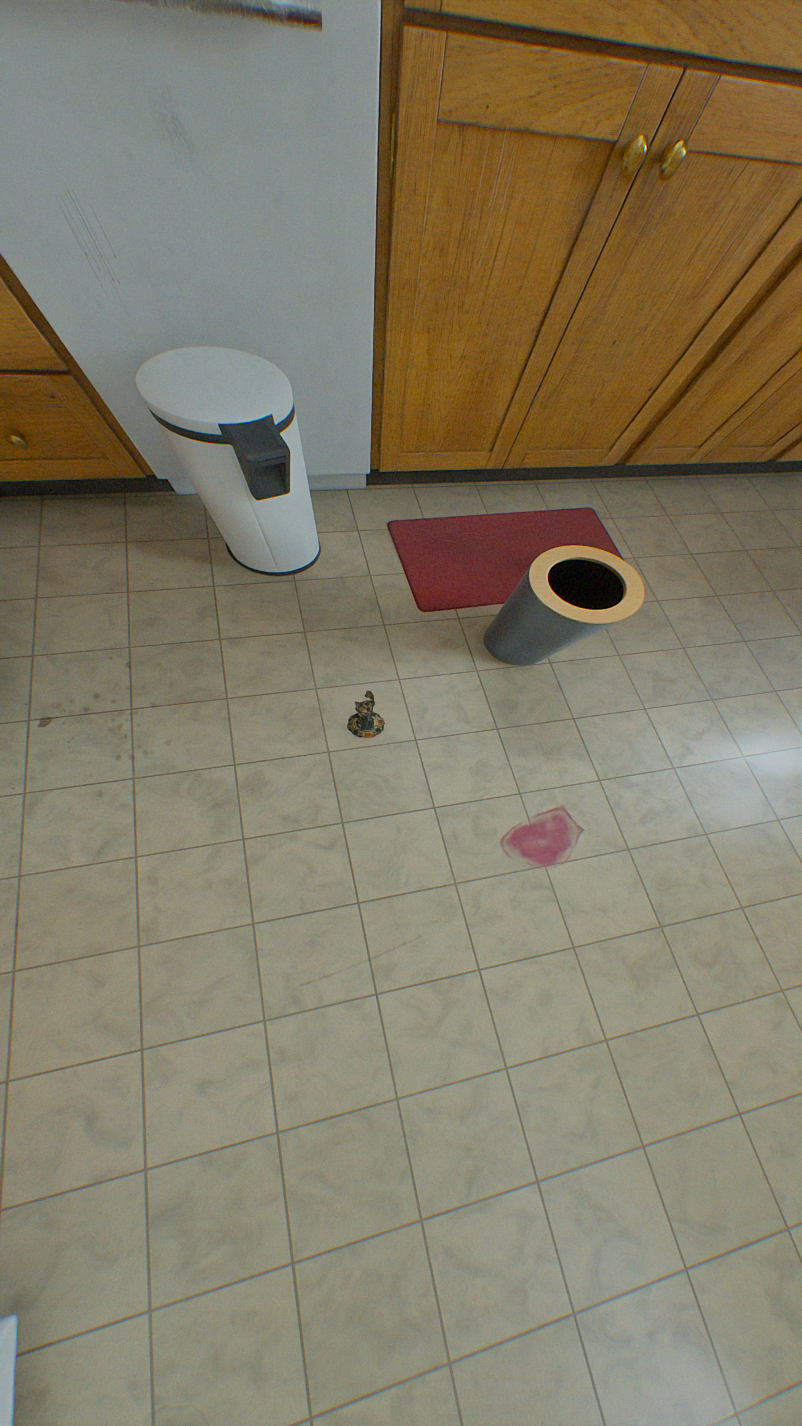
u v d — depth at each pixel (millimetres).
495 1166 603
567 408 855
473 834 775
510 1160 607
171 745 774
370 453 917
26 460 788
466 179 494
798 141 500
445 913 720
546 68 419
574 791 829
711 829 831
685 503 1186
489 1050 654
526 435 907
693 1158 632
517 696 894
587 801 824
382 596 952
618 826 812
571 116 454
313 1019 644
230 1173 569
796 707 965
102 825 712
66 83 385
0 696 773
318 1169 581
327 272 558
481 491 1113
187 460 612
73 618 847
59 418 717
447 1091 629
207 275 543
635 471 1177
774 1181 632
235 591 913
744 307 705
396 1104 617
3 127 404
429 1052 644
